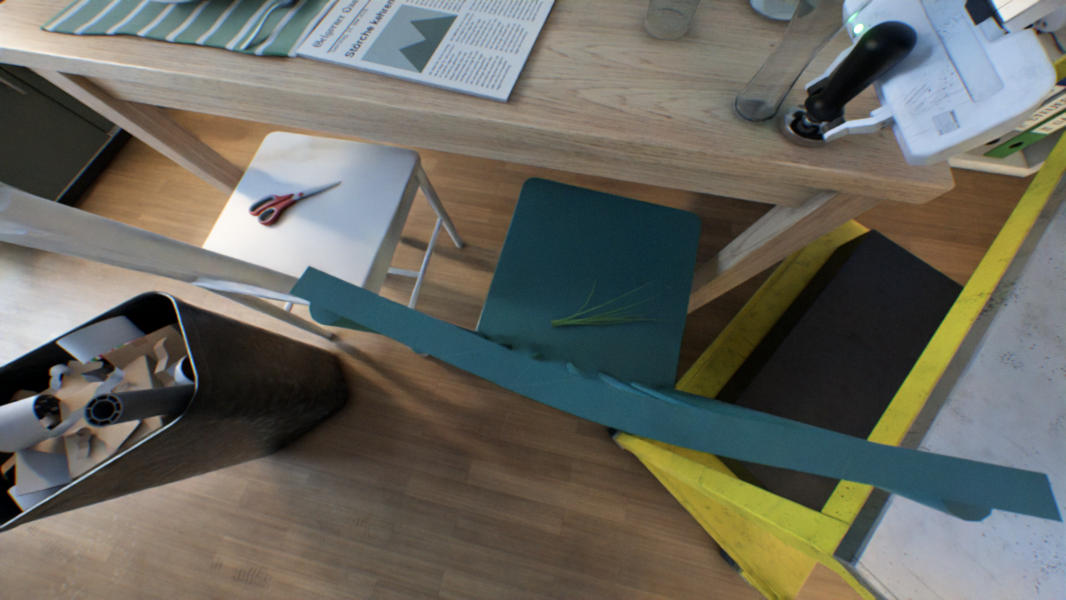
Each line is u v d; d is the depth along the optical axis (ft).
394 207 2.240
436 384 3.253
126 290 3.689
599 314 1.937
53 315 3.597
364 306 0.513
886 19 0.944
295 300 2.010
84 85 1.693
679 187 1.507
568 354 1.856
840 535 0.731
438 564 2.727
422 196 4.077
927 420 0.778
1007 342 0.822
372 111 1.306
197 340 1.846
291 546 2.792
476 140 1.503
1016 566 0.661
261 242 2.160
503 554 2.744
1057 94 3.256
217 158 2.366
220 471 3.010
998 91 0.794
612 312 1.940
